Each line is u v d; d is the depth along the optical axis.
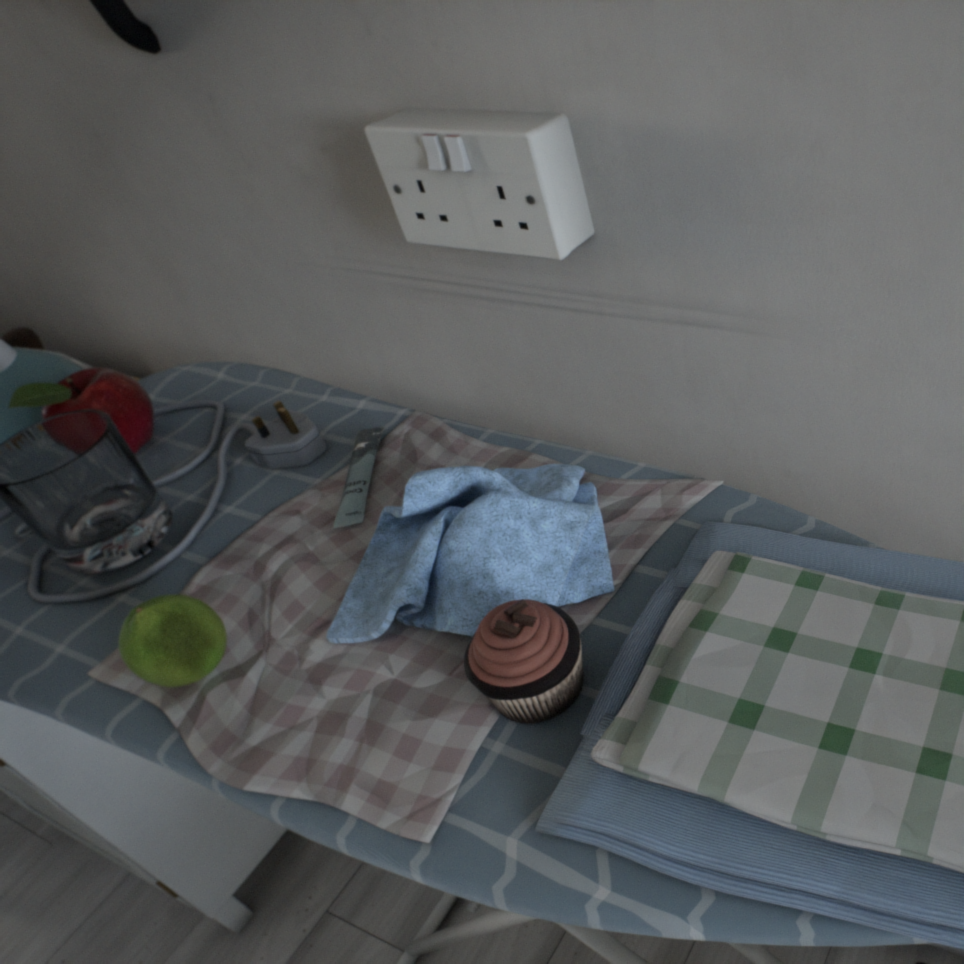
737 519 0.586
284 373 0.782
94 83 0.681
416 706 0.483
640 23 0.479
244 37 0.590
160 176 0.730
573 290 0.637
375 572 0.562
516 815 0.429
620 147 0.539
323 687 0.497
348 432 0.697
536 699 0.451
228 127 0.657
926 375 0.569
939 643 0.457
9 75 0.716
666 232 0.571
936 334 0.545
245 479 0.659
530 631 0.441
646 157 0.537
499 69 0.533
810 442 0.650
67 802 0.969
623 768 0.421
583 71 0.513
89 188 0.782
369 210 0.661
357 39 0.556
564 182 0.551
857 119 0.471
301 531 0.605
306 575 0.570
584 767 0.433
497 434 0.681
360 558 0.580
